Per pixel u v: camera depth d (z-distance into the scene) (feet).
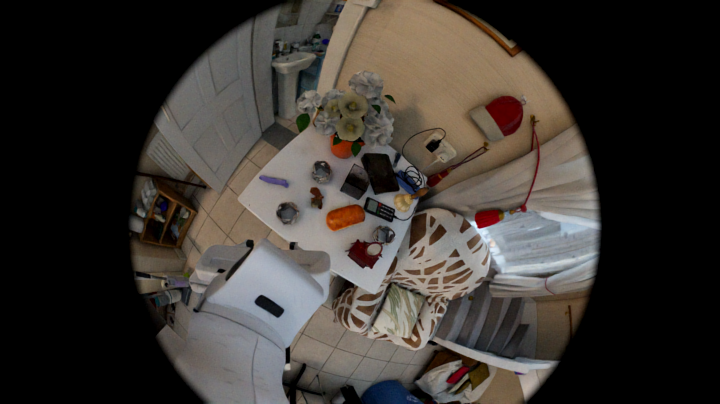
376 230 1.644
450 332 3.928
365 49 1.034
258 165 3.907
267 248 0.262
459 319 4.176
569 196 0.525
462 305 4.323
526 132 0.838
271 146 4.160
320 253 0.672
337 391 3.225
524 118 0.723
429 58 0.874
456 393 2.703
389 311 2.883
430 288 3.054
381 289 2.698
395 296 3.009
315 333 3.638
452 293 2.867
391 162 2.093
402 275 2.963
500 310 3.574
